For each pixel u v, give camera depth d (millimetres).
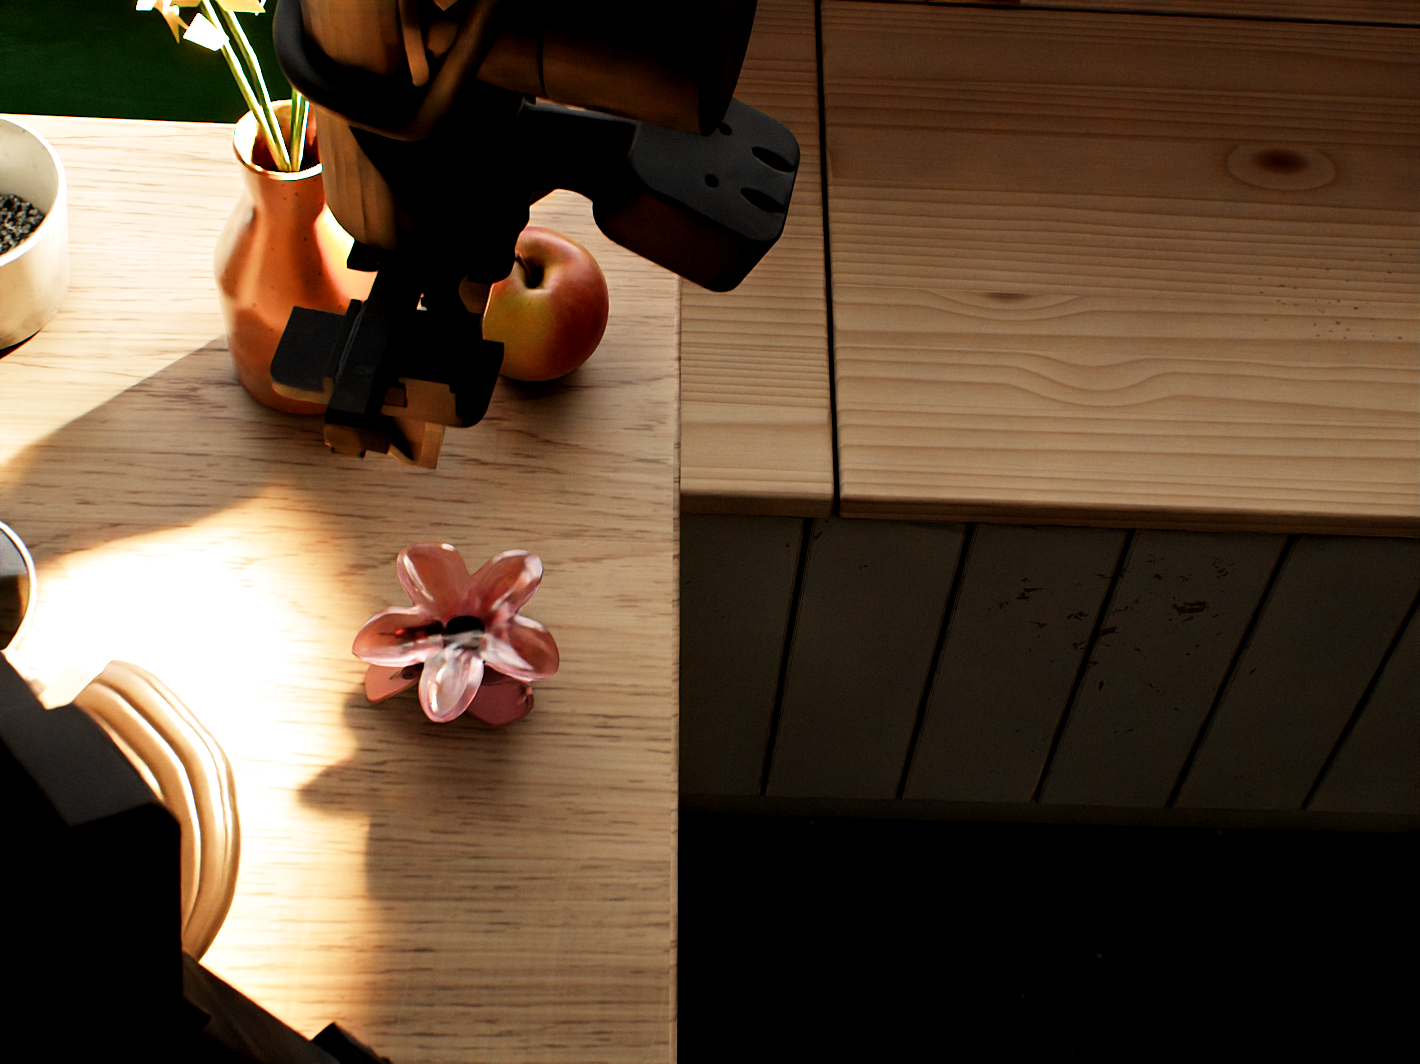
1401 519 1336
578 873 852
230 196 1024
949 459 1336
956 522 1373
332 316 682
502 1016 819
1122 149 1484
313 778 866
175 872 376
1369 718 1556
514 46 587
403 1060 808
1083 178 1467
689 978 1634
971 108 1495
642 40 578
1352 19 1567
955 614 1452
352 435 639
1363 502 1339
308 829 855
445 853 853
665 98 588
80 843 351
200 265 1001
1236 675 1512
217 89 1348
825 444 1336
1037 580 1422
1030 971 1654
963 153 1472
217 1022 500
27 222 982
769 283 1401
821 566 1409
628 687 898
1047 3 1555
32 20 1360
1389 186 1481
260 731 876
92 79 1343
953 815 1709
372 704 886
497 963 830
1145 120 1500
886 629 1465
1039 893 1689
